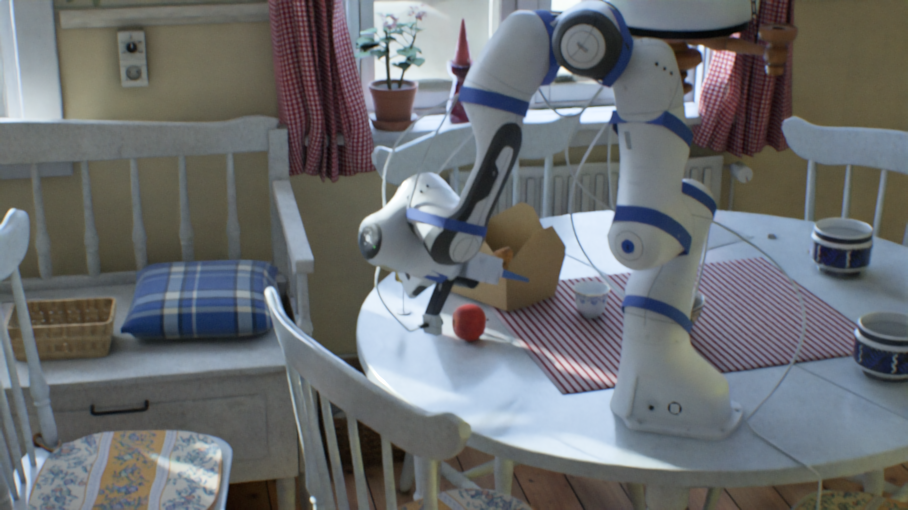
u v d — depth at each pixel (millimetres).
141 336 3326
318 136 3682
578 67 2174
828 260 2976
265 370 3252
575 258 3100
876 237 3232
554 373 2556
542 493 3627
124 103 3686
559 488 3651
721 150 3980
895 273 3026
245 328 3334
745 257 3109
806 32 4019
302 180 3861
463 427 2035
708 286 2948
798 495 3625
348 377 2169
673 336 2339
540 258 2816
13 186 3702
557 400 2461
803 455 2284
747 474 2242
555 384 2515
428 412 2071
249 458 3350
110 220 3789
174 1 3621
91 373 3205
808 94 4089
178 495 2708
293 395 2480
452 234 2288
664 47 2221
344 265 3975
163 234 3833
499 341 2689
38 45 3569
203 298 3349
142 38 3598
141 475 2777
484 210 2301
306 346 2263
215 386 3273
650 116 2220
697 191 2316
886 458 2302
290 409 3334
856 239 2949
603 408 2434
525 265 2791
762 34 2396
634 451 2294
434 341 2688
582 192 3977
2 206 3715
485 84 2260
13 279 2826
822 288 2945
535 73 2256
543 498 3604
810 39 4029
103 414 3190
